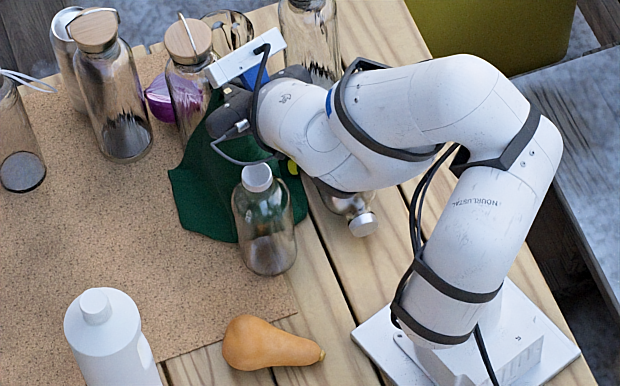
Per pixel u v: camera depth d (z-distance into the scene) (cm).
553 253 282.6
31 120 212.5
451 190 203.0
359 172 161.7
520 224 145.6
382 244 199.5
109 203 204.8
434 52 285.6
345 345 192.4
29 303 197.8
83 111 210.4
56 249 201.7
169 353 193.0
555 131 150.1
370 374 190.2
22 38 315.4
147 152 208.1
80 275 199.5
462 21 280.5
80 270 199.9
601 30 307.8
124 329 169.2
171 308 196.2
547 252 282.8
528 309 183.7
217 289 197.2
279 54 216.0
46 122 212.1
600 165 238.8
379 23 217.8
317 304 195.6
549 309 193.3
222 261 199.3
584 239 232.3
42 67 311.3
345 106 153.5
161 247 200.9
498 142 146.5
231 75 169.7
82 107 209.6
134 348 171.5
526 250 197.8
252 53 170.5
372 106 151.7
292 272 198.1
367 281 196.8
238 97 174.7
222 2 317.1
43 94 214.6
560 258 274.3
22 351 194.3
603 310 276.1
